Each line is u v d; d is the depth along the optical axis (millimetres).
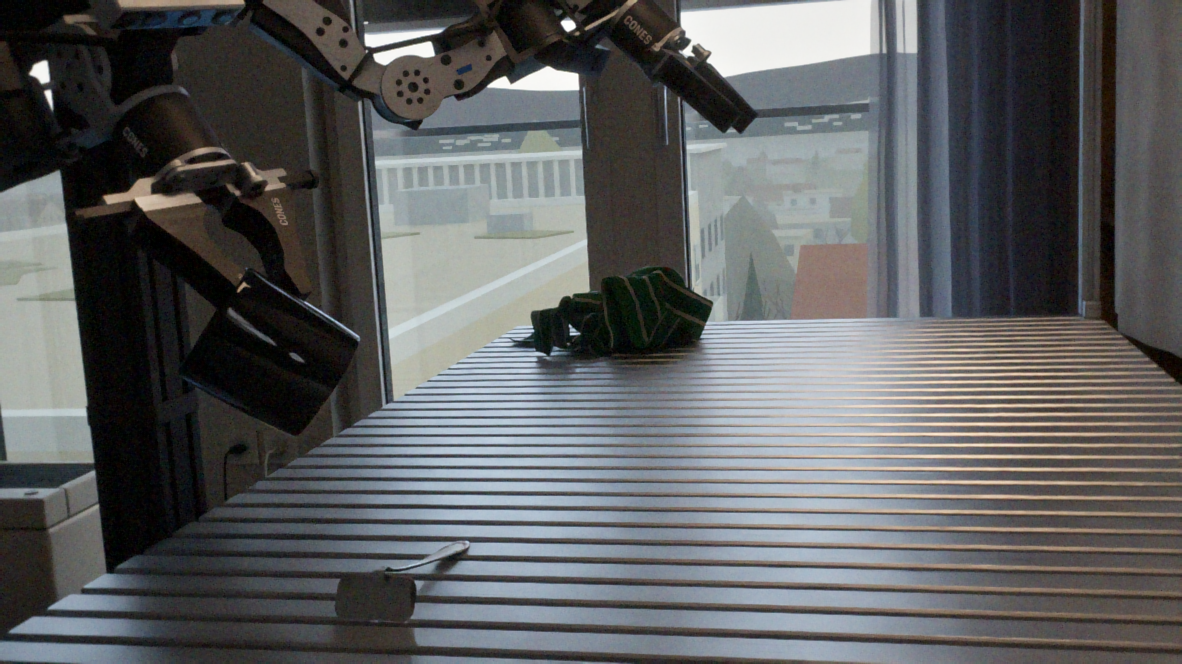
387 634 626
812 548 728
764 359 1309
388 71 1149
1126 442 908
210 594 703
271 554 764
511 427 1066
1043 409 1020
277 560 748
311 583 705
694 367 1277
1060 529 730
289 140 2850
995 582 652
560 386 1223
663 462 920
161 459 1008
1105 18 2339
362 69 1147
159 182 772
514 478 900
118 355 1000
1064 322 1430
